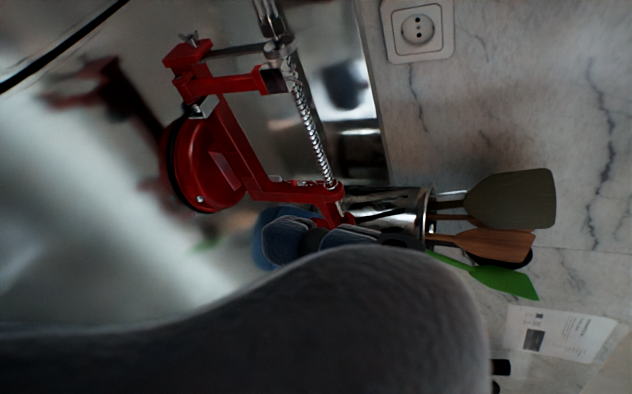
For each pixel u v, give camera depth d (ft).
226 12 1.257
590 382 3.738
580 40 1.381
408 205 1.757
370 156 2.045
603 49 1.388
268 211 1.563
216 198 1.141
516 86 1.576
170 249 1.086
